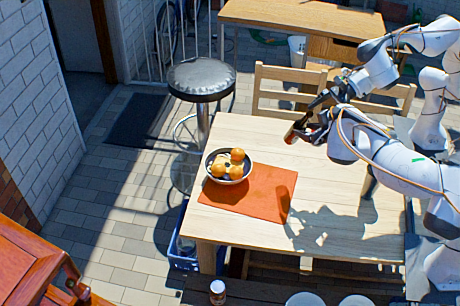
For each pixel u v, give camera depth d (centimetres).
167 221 221.1
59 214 220.9
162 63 325.1
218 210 140.5
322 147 167.4
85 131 279.4
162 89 321.7
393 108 187.7
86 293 73.5
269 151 164.7
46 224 214.7
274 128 176.2
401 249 127.7
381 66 110.8
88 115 293.3
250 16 210.2
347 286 190.8
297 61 332.7
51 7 292.9
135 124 285.9
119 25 279.0
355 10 227.8
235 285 144.6
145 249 206.2
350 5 493.2
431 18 477.2
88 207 226.2
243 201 143.5
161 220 221.5
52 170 218.9
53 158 218.5
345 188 149.6
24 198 190.9
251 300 139.9
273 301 139.6
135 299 183.3
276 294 141.8
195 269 196.9
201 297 140.3
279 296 141.2
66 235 209.9
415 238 126.9
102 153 262.1
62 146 227.9
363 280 193.2
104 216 221.8
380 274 195.6
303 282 193.2
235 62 286.0
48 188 216.1
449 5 454.7
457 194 70.7
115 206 227.8
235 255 197.9
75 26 305.1
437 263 110.5
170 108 301.4
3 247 61.8
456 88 137.7
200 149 233.1
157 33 294.5
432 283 112.8
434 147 162.9
